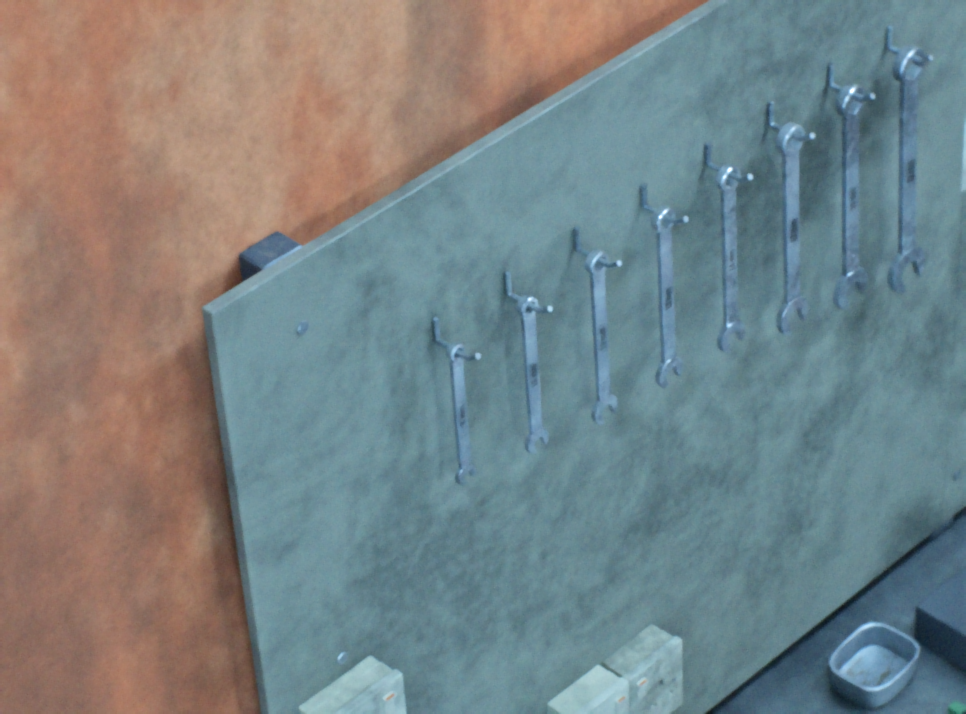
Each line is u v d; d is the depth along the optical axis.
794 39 2.454
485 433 2.378
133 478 2.152
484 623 2.501
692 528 2.685
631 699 2.665
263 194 2.119
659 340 2.506
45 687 2.184
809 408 2.745
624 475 2.560
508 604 2.515
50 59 1.909
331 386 2.204
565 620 2.595
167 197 2.047
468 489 2.396
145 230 2.045
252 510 2.201
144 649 2.249
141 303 2.075
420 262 2.217
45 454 2.072
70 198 1.978
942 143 2.708
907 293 2.785
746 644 2.858
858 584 2.975
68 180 1.969
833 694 2.912
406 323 2.238
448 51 2.200
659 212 2.376
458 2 2.183
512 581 2.504
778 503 2.781
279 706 2.337
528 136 2.246
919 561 3.057
